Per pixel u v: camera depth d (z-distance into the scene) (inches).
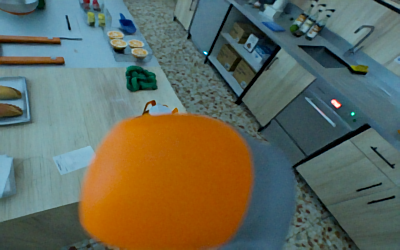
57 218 24.86
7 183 20.23
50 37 36.48
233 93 98.77
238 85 95.26
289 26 78.44
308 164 67.64
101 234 4.73
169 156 4.83
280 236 6.28
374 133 50.66
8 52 32.92
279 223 6.17
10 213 19.83
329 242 62.77
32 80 30.63
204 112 85.08
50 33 38.19
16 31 36.10
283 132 74.10
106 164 4.81
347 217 60.01
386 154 49.38
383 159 48.56
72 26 41.39
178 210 4.70
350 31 72.93
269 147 7.52
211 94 93.88
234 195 5.44
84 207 4.97
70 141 26.09
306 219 65.75
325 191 64.33
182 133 5.28
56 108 28.64
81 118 28.66
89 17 43.95
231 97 96.35
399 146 46.31
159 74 39.38
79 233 38.39
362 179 54.81
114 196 4.53
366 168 53.53
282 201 6.15
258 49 84.26
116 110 31.15
